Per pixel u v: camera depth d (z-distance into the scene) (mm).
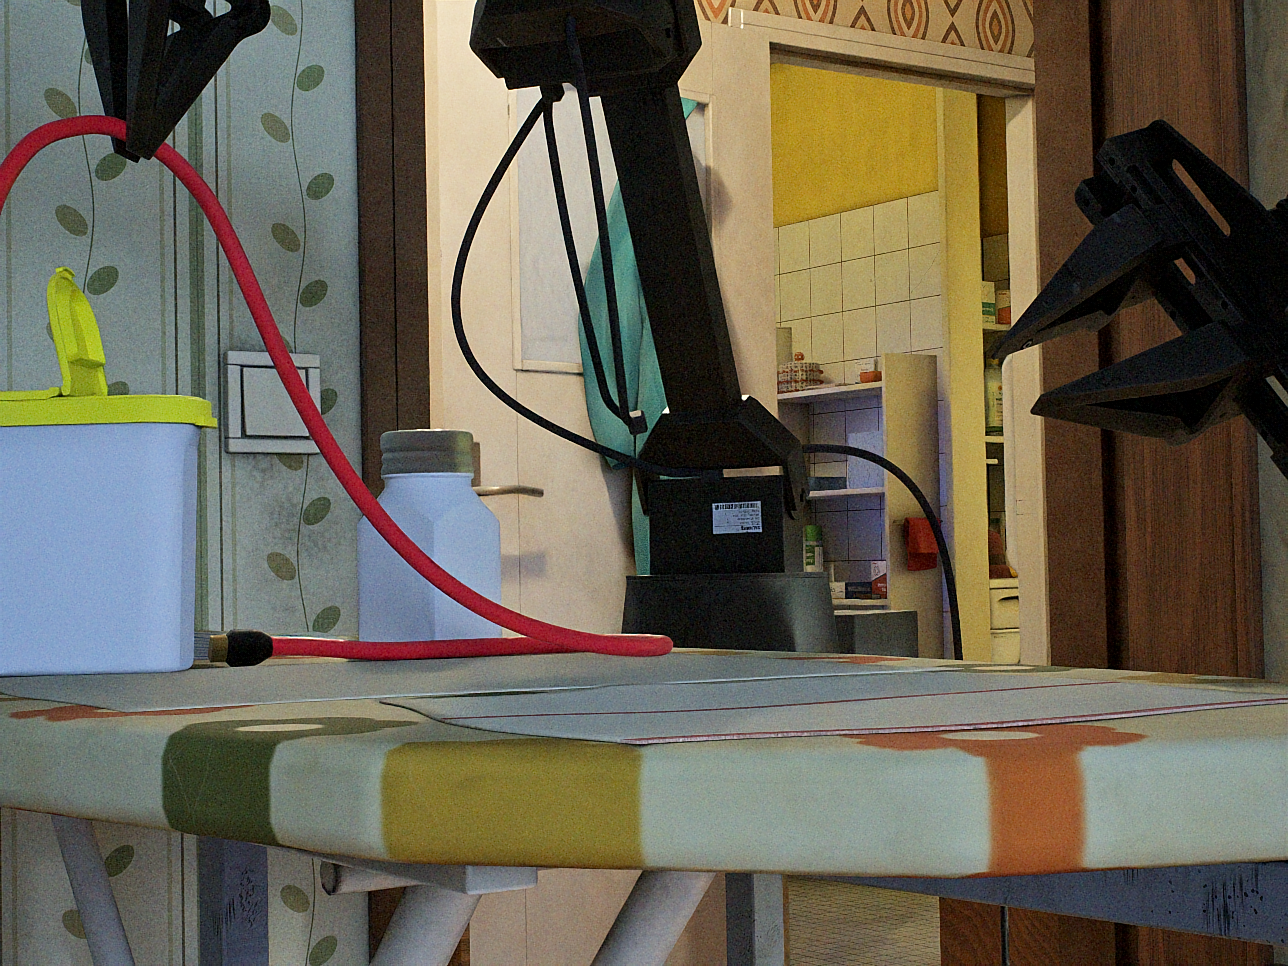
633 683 608
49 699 624
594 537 3908
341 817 452
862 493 5992
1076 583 2304
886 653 1363
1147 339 2165
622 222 3947
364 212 1715
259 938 1291
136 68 801
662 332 1233
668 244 1206
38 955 1546
